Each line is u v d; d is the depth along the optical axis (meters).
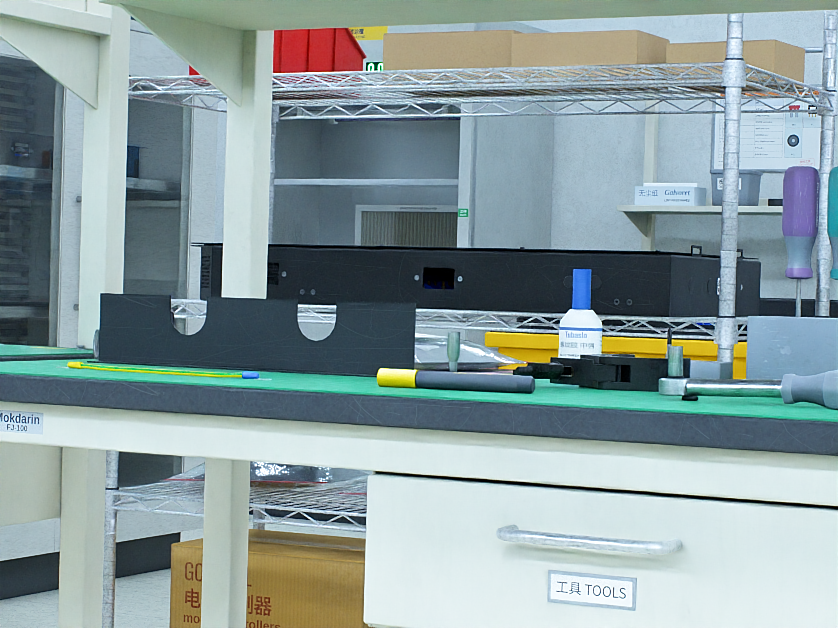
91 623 2.485
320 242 8.332
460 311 3.427
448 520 1.712
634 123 7.855
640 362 1.867
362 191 8.243
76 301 5.755
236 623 2.390
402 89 3.783
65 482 2.483
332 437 1.758
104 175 2.489
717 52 3.537
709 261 3.462
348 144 8.273
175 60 6.145
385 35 3.809
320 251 3.603
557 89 3.747
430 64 3.769
